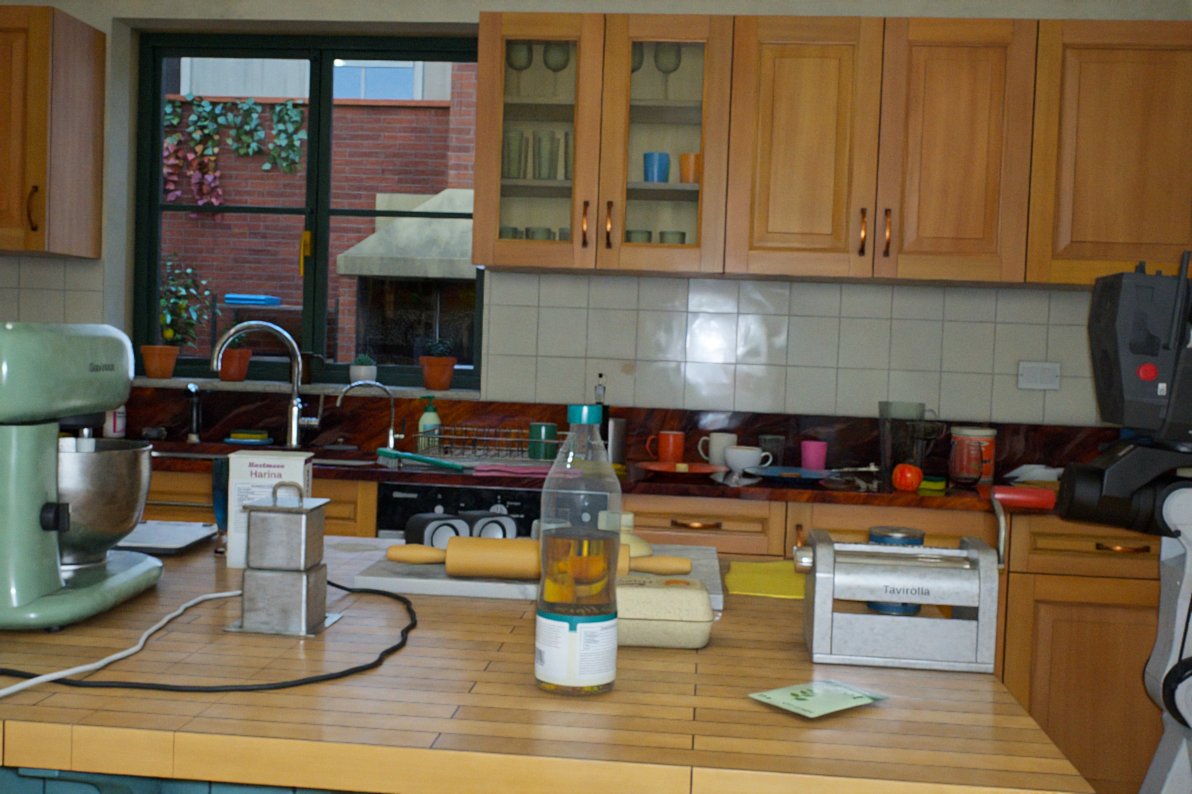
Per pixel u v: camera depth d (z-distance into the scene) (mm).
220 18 3826
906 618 1376
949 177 3319
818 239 3362
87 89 3758
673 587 1442
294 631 1438
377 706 1167
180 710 1132
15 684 1194
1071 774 1049
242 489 1814
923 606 1724
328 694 1200
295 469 1816
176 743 1071
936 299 3647
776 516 3124
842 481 3336
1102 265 3290
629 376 3739
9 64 3549
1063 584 3065
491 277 3767
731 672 1336
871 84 3328
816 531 1473
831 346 3680
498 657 1363
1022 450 3628
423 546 1711
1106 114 3276
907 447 3659
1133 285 2307
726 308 3705
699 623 1421
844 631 1382
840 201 3354
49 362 1423
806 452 3534
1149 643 3052
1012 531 3072
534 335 3761
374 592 1671
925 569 1379
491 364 3777
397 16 3775
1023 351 3630
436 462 3242
